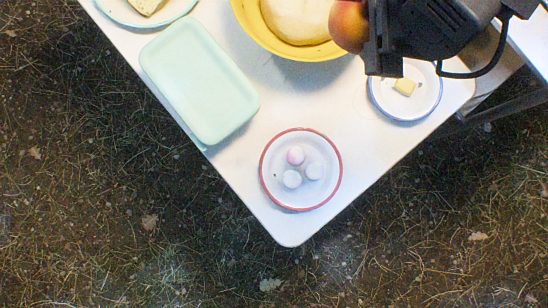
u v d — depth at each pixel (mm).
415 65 916
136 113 1604
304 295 1568
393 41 521
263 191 906
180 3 912
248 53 923
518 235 1581
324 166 905
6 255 1572
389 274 1572
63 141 1592
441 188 1592
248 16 882
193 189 1589
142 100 1604
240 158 910
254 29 878
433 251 1578
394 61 544
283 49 885
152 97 1603
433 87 905
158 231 1573
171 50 865
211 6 928
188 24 864
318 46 900
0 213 1581
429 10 415
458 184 1593
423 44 452
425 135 914
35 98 1604
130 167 1587
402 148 912
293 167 905
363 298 1567
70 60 1612
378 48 538
